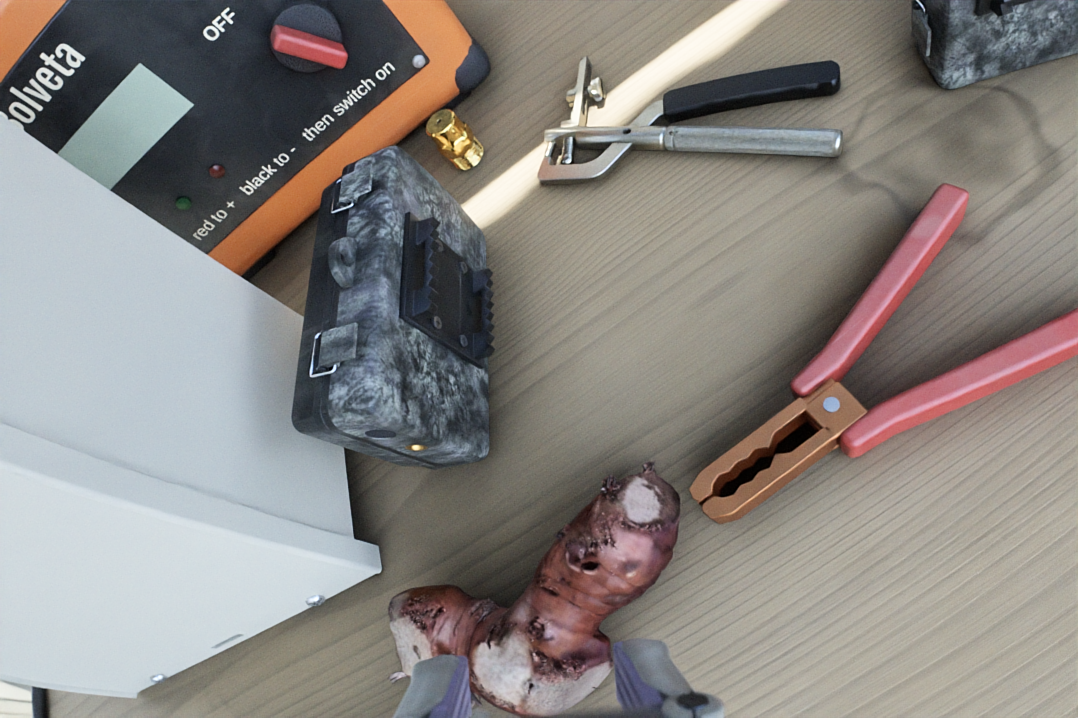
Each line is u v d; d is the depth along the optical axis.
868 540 0.202
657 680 0.122
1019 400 0.197
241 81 0.299
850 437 0.199
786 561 0.211
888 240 0.237
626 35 0.346
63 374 0.183
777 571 0.211
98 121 0.276
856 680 0.188
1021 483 0.188
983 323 0.211
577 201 0.314
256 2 0.272
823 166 0.261
